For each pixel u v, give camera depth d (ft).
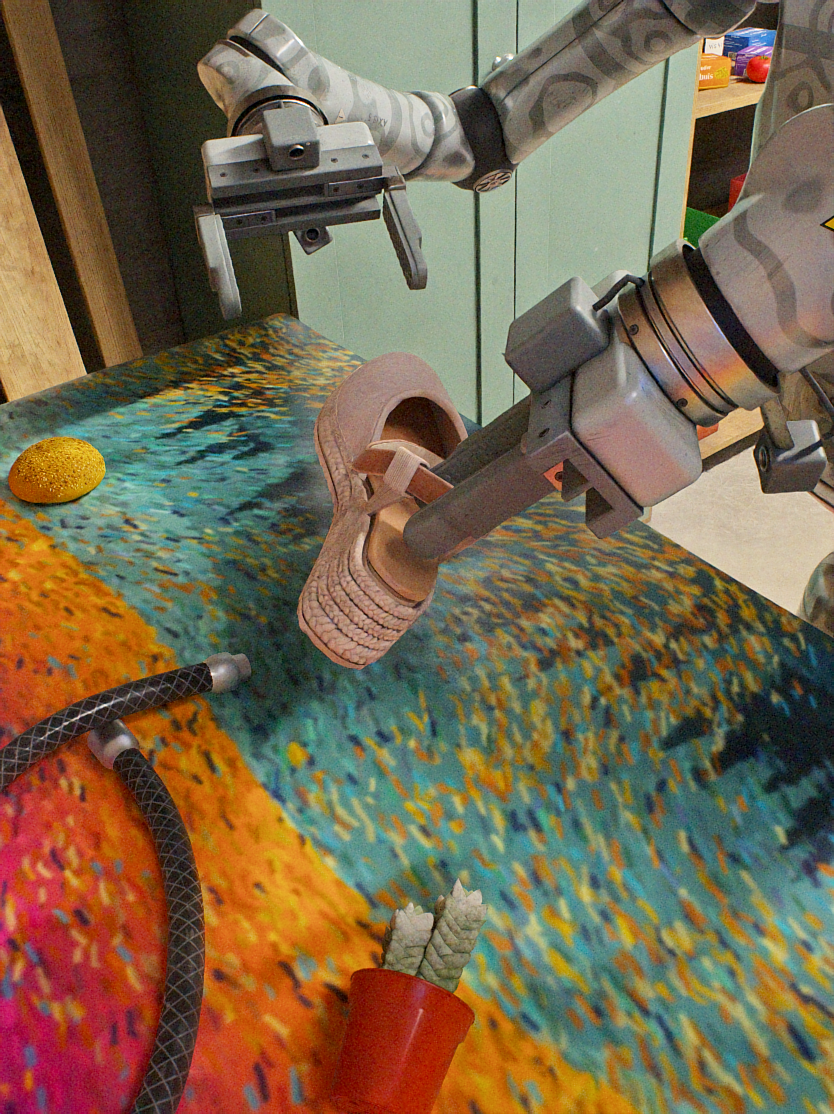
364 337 4.758
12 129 4.607
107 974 1.484
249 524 2.433
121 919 1.561
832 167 1.033
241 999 1.443
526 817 1.685
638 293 1.189
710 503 7.578
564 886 1.571
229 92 2.182
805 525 7.290
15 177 4.303
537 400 1.256
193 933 1.474
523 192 4.900
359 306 4.653
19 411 2.952
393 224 2.036
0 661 2.072
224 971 1.479
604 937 1.495
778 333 1.103
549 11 4.478
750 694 1.887
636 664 1.971
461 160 2.874
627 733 1.826
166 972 1.434
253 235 2.129
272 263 4.430
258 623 2.131
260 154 2.044
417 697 1.929
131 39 4.693
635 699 1.893
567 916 1.528
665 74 5.134
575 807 1.696
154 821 1.645
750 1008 1.389
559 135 4.901
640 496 1.173
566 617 2.097
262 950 1.505
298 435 2.772
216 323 5.221
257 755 1.828
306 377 3.064
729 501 7.587
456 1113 1.297
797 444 1.348
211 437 2.792
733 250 1.102
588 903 1.544
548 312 1.224
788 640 2.004
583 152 5.052
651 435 1.119
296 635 2.094
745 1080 1.308
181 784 1.781
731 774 1.735
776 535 7.208
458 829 1.671
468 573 2.235
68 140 4.307
